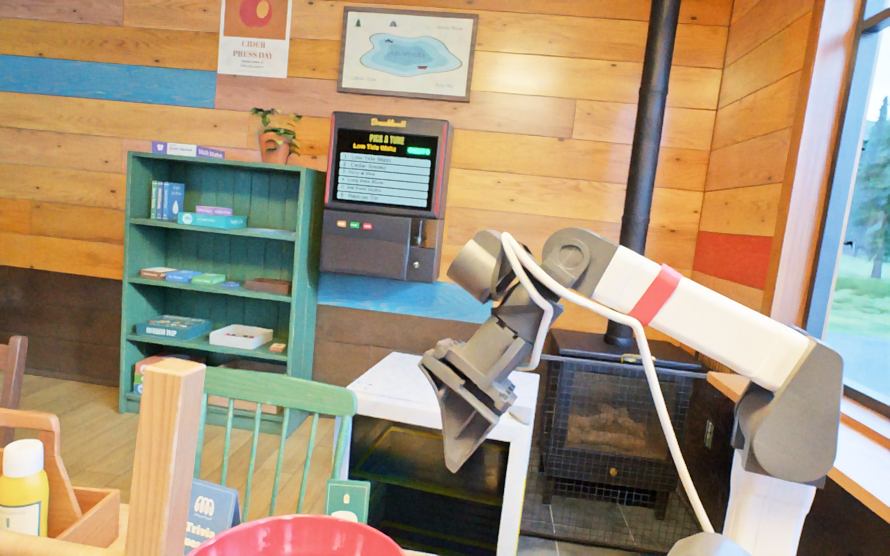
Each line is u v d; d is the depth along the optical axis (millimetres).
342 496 760
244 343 2920
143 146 3190
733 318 481
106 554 414
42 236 3317
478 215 3028
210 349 2903
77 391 3242
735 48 2691
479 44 2934
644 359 507
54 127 3235
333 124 2754
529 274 562
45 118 3235
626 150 2912
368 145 2748
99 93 3184
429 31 2934
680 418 2342
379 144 2742
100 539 814
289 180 3106
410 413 1293
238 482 2419
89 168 3240
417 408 1290
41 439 758
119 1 3115
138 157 2891
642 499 2630
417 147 2724
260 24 3041
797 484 466
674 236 2931
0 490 710
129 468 2437
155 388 386
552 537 2197
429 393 1405
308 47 3029
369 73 2990
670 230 2930
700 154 2876
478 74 2951
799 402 451
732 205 2519
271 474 2520
